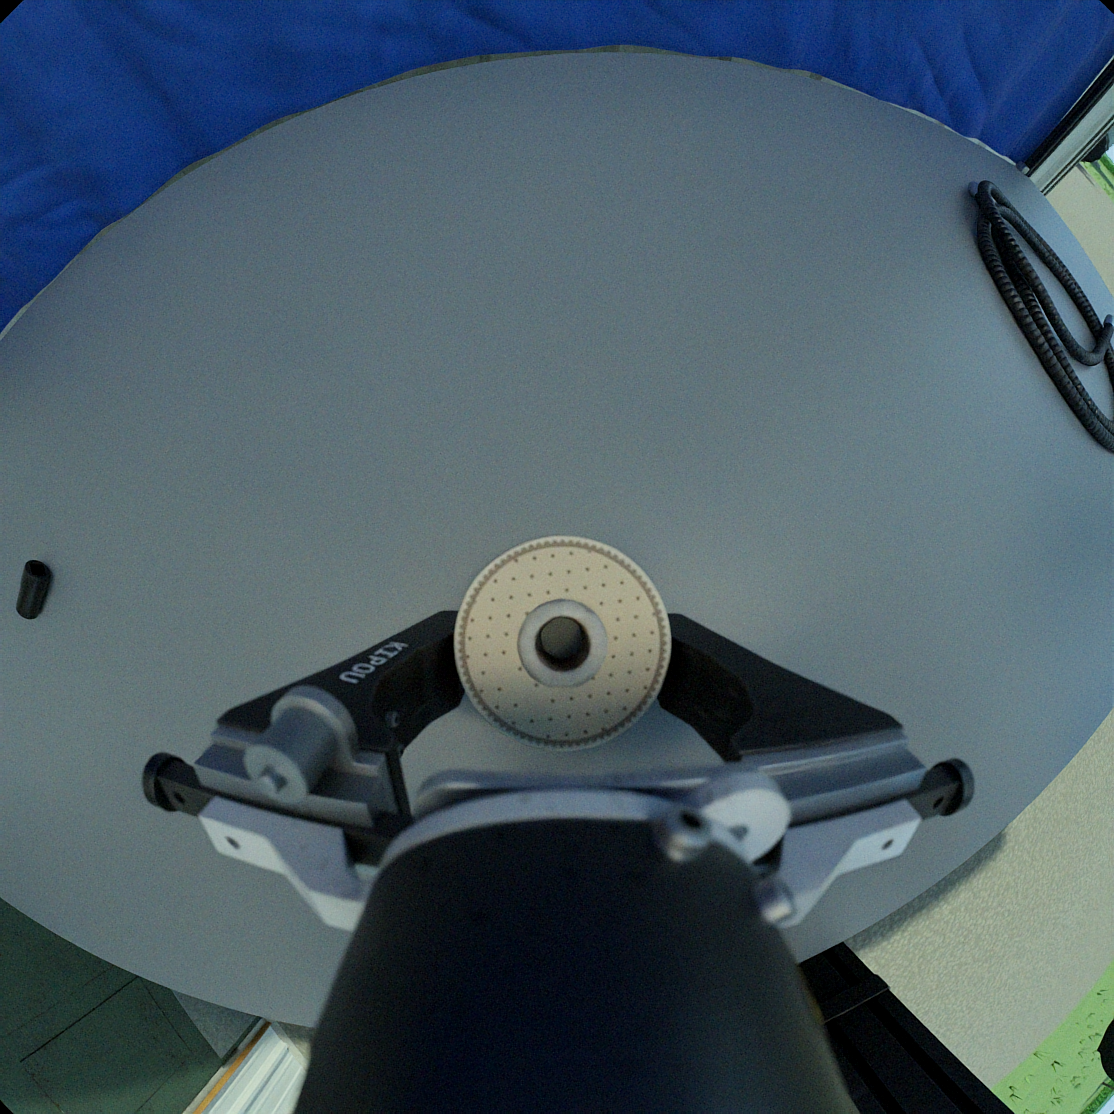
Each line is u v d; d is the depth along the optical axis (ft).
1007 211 0.647
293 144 0.732
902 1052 0.280
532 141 0.701
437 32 0.671
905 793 0.206
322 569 0.569
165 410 0.609
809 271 0.650
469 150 0.697
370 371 0.611
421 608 0.563
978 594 0.567
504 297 0.629
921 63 0.587
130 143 0.516
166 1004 1.526
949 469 0.598
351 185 0.685
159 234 0.699
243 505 0.582
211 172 0.736
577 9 0.641
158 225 0.708
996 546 0.580
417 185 0.678
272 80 0.614
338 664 0.338
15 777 0.482
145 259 0.685
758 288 0.639
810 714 0.271
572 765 0.536
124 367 0.630
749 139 0.721
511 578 0.420
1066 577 0.572
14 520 0.581
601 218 0.659
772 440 0.598
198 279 0.658
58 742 0.510
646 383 0.608
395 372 0.610
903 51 0.560
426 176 0.683
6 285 0.558
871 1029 0.370
